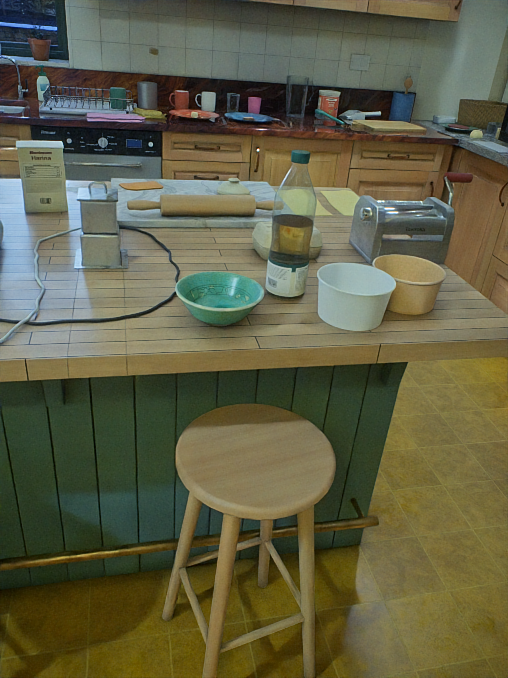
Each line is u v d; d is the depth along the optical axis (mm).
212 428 1173
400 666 1435
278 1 2826
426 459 2135
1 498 1368
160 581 1588
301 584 1237
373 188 3154
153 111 2924
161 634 1454
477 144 2989
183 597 1551
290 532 1514
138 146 2765
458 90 3587
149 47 3088
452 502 1951
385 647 1475
